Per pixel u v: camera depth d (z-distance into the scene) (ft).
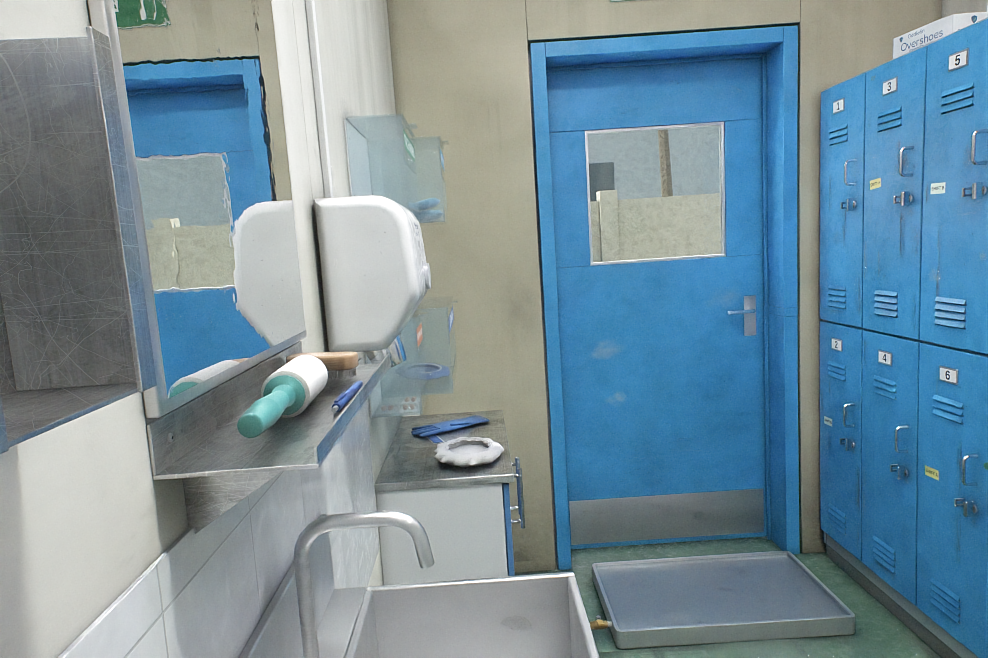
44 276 1.226
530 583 3.368
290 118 3.341
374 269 3.629
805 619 7.371
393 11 8.234
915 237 6.745
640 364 9.400
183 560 1.854
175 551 1.811
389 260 3.624
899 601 7.565
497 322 8.754
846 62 8.442
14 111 1.188
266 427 1.908
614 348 9.362
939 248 6.416
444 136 8.436
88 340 1.242
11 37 1.326
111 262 1.225
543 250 8.635
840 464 8.448
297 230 3.324
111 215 1.215
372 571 4.740
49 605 1.324
